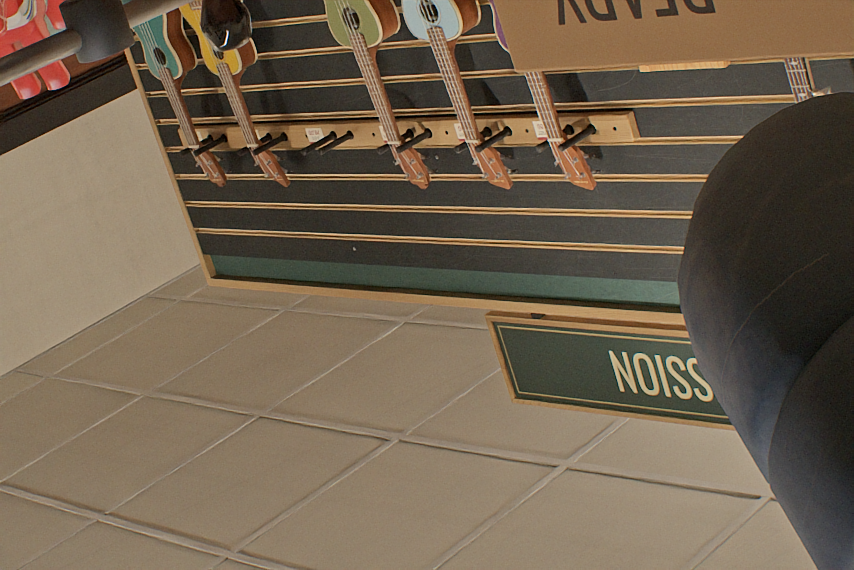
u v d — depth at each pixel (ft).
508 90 11.930
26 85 4.201
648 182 11.331
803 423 0.243
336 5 12.270
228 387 18.505
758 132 0.274
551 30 2.398
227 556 14.707
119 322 21.789
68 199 21.801
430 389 16.772
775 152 0.264
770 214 0.258
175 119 15.103
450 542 13.755
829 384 0.240
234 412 17.790
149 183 22.552
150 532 15.635
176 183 15.393
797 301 0.248
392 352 17.984
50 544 16.045
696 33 2.215
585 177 11.408
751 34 2.151
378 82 12.342
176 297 21.971
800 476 0.244
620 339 12.484
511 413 15.675
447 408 16.228
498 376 16.552
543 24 2.404
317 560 14.170
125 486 16.846
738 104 10.521
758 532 12.362
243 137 14.266
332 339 18.887
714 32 2.192
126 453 17.639
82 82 21.923
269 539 14.804
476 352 17.275
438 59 11.786
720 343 0.263
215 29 3.262
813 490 0.241
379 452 15.758
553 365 13.132
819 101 0.273
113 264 22.213
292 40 13.412
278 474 16.026
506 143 12.052
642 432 14.481
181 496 16.220
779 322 0.250
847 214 0.249
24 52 2.237
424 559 13.624
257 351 19.264
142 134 22.484
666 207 11.304
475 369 16.883
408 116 12.795
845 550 0.235
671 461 13.829
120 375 19.923
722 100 10.661
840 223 0.249
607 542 12.956
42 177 21.568
